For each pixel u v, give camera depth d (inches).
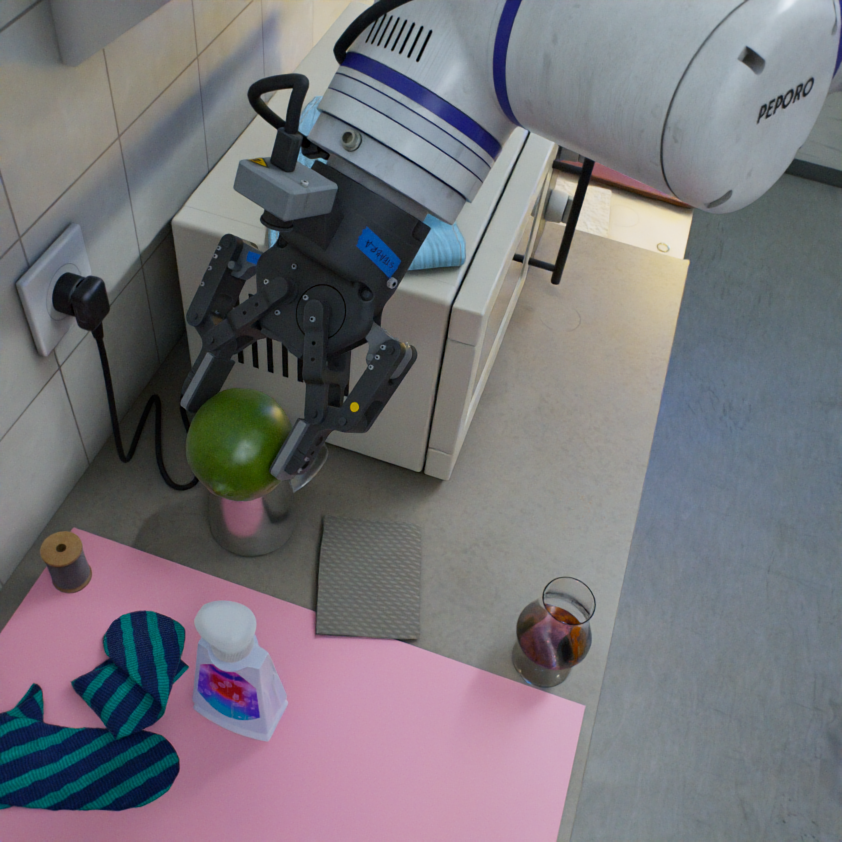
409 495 37.79
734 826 65.54
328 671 32.54
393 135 18.22
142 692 31.00
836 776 68.60
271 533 34.50
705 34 14.58
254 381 36.82
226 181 33.26
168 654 31.66
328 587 34.33
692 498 83.68
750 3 14.44
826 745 70.05
